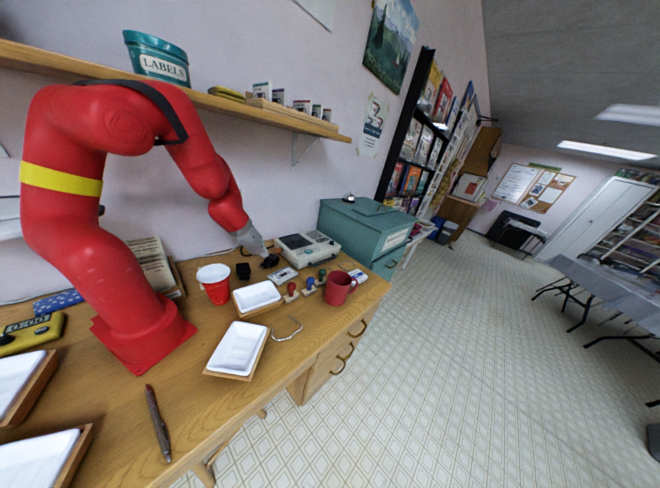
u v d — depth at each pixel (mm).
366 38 650
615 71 1191
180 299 465
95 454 222
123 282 255
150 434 252
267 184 701
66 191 239
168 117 230
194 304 467
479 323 1693
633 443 972
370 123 919
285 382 421
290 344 433
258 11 414
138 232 483
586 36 1016
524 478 773
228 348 368
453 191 3301
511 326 1747
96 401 266
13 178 295
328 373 820
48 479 172
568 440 940
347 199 984
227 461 664
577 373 1379
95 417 251
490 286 2393
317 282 624
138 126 210
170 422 270
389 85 844
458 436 884
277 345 424
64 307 373
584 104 1694
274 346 420
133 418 262
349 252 923
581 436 968
